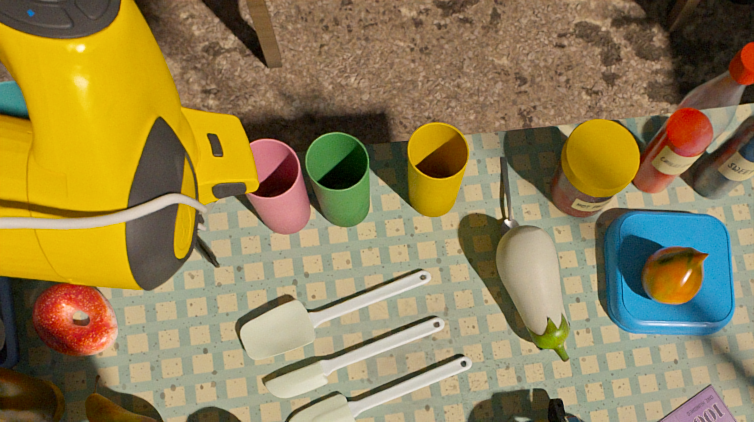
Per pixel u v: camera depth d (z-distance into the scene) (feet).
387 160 2.110
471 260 2.081
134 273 0.994
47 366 1.893
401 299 2.036
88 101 0.864
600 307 2.099
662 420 2.051
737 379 2.106
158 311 1.952
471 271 2.075
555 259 1.884
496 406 2.009
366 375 1.984
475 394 2.009
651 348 2.094
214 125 1.347
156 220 0.968
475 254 2.086
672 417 2.056
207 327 1.959
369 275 2.038
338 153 1.883
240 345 1.960
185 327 1.953
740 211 2.210
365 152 1.775
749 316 2.148
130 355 1.922
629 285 2.035
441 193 1.885
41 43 0.809
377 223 2.070
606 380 2.060
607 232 2.116
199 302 1.970
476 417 1.997
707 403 2.076
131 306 1.947
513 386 2.025
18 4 0.796
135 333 1.934
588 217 2.149
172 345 1.940
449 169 2.039
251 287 1.994
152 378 1.918
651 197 2.185
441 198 1.926
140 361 1.922
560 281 2.100
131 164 0.935
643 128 2.225
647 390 2.068
